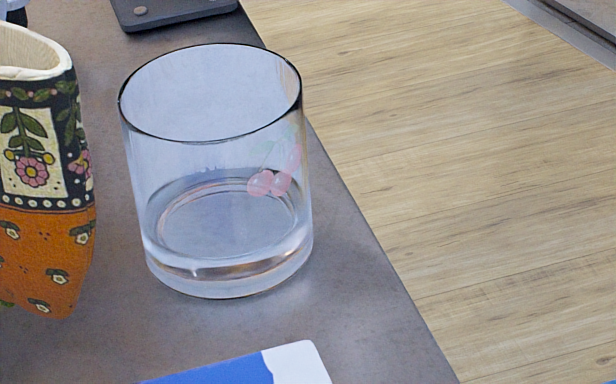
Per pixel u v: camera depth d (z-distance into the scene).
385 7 2.898
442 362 0.631
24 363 0.648
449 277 2.206
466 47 2.752
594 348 2.058
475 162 2.446
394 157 2.474
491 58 2.714
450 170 2.432
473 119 2.552
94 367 0.643
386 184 2.412
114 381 0.635
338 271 0.686
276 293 0.676
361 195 2.392
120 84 0.836
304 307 0.666
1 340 0.662
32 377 0.640
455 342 2.088
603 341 2.069
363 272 0.684
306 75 2.709
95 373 0.640
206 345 0.650
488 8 2.867
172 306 0.673
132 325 0.664
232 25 0.884
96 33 0.887
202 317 0.665
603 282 2.173
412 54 2.744
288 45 2.803
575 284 2.173
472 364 2.048
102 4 0.917
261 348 0.646
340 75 2.701
